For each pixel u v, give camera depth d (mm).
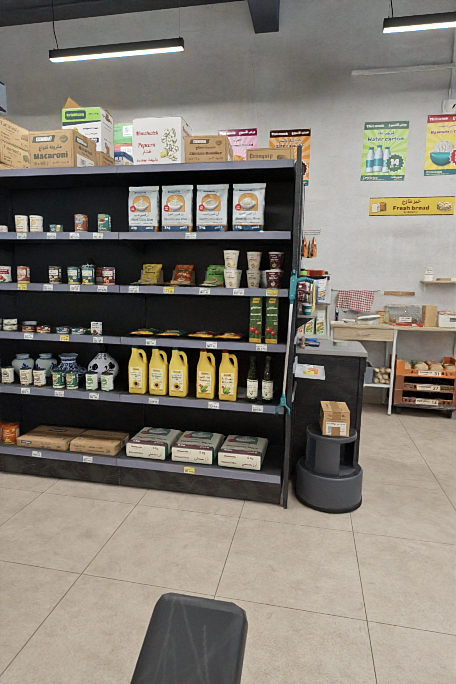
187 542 2103
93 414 3114
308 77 4280
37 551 2013
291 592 1778
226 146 2340
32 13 4575
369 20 4105
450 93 4039
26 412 3225
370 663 1453
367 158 4274
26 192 2974
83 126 2898
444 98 4073
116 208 2862
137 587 1790
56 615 1634
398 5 4040
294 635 1562
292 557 2003
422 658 1476
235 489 2511
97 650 1484
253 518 2326
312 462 2578
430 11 3996
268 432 2872
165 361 2593
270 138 4429
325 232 4455
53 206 2949
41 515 2317
